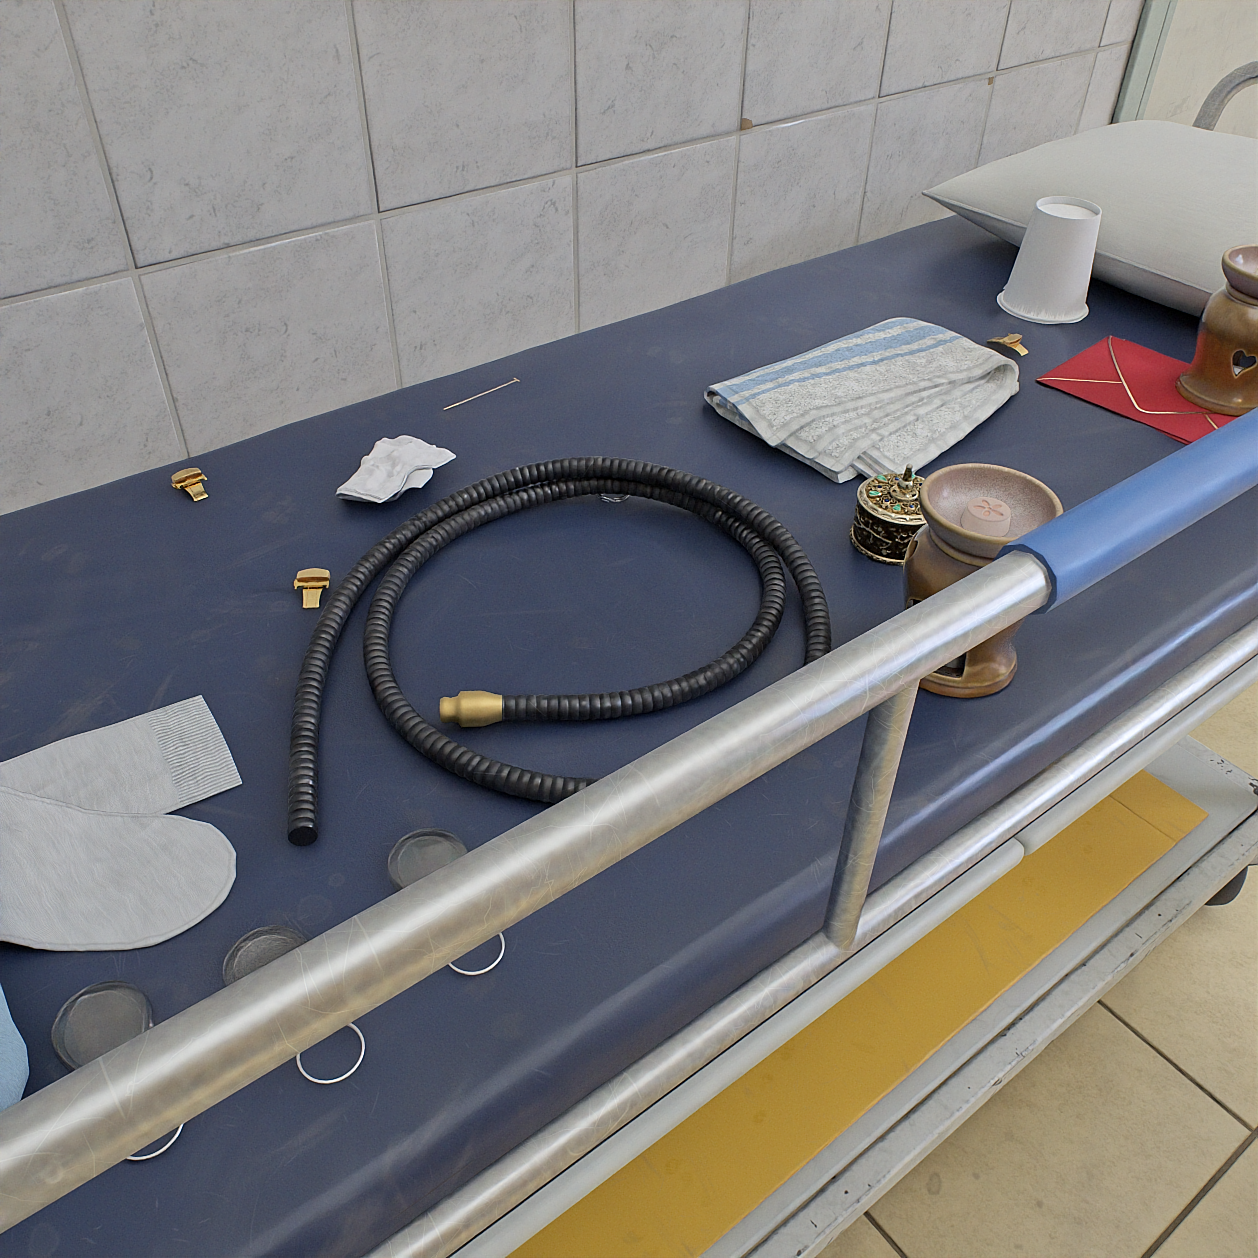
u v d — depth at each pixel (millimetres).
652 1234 928
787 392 857
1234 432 435
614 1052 489
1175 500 404
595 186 1056
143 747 600
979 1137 1261
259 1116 449
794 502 795
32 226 782
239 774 590
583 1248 918
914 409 856
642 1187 956
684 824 569
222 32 791
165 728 612
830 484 814
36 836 533
